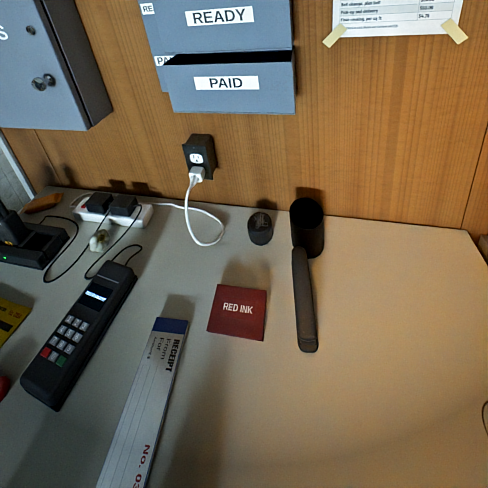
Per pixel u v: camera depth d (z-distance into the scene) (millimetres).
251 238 618
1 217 624
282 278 547
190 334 480
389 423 366
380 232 612
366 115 541
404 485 323
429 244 576
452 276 516
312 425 372
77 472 358
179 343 463
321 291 518
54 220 748
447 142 527
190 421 388
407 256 559
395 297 496
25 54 551
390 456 342
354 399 389
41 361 433
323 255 580
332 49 503
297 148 610
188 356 453
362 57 497
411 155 555
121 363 455
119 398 417
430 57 472
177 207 738
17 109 625
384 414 374
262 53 533
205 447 365
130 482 341
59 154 808
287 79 447
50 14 526
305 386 406
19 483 355
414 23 453
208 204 739
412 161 560
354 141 571
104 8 575
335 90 535
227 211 711
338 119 559
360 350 436
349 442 356
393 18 458
